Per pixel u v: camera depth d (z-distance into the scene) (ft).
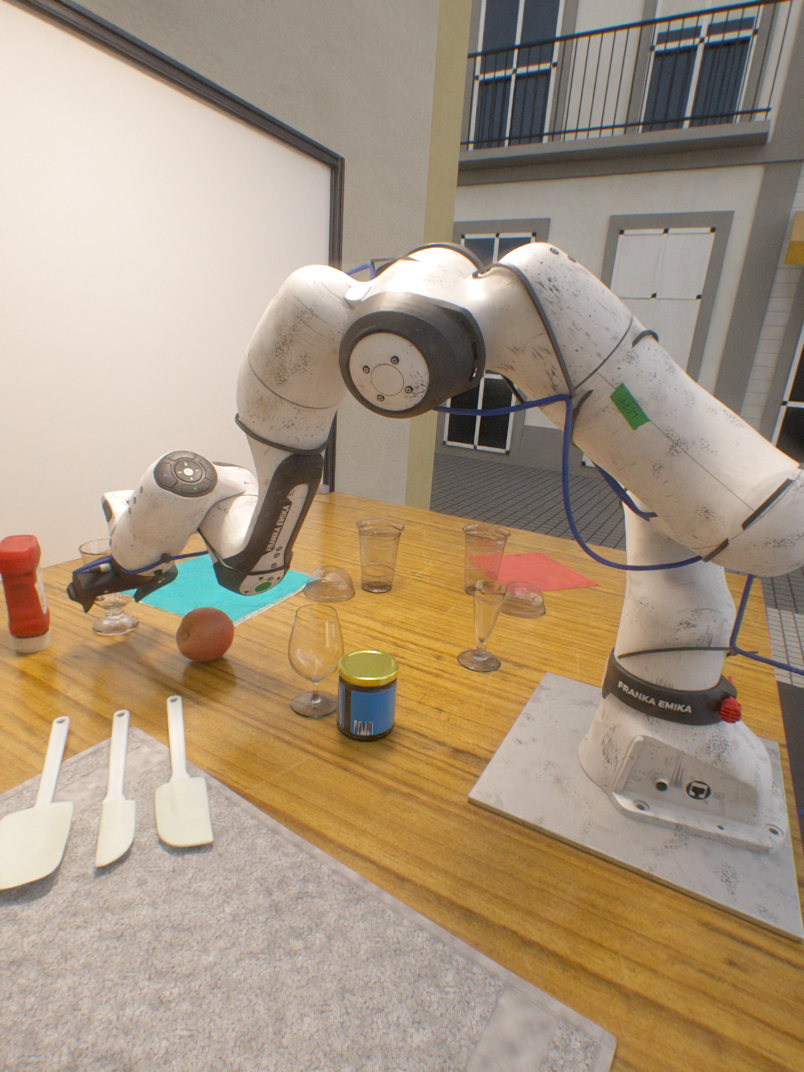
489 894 1.665
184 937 1.465
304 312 1.668
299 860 1.716
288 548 2.358
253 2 4.808
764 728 2.564
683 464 1.572
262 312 4.938
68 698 2.419
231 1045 1.244
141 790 1.937
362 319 1.454
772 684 2.949
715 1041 1.328
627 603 2.004
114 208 3.620
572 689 2.724
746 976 1.480
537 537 5.206
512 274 1.471
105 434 3.909
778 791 2.086
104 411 3.866
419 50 6.940
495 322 1.518
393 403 1.555
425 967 1.435
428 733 2.374
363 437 7.767
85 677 2.577
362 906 1.585
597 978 1.450
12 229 3.152
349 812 1.932
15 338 3.286
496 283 1.502
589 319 1.475
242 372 1.915
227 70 4.738
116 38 3.318
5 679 2.515
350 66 5.976
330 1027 1.291
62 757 2.078
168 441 4.379
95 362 3.735
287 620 3.271
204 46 4.515
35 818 1.728
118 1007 1.299
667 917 1.629
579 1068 1.247
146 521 2.235
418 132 7.300
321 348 1.725
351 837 1.831
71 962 1.385
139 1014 1.288
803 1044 1.333
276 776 2.070
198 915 1.525
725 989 1.445
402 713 2.496
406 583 3.931
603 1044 1.295
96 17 3.198
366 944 1.482
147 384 4.110
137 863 1.663
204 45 4.513
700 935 1.582
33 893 1.549
